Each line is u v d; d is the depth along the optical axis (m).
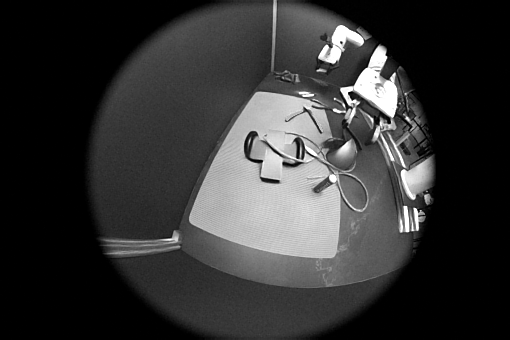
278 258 0.164
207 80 0.168
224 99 0.257
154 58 0.053
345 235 0.172
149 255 0.087
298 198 0.215
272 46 0.492
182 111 0.144
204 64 0.138
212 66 0.159
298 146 0.238
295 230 0.186
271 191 0.224
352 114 0.139
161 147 0.125
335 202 0.207
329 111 0.384
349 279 0.121
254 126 0.317
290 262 0.159
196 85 0.148
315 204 0.208
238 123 0.326
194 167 0.219
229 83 0.248
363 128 0.347
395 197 0.195
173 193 0.166
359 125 0.354
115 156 0.057
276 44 0.480
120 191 0.066
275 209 0.207
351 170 0.242
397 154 0.254
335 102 0.440
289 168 0.248
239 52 0.218
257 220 0.197
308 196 0.217
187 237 0.178
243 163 0.256
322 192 0.219
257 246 0.174
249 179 0.237
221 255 0.166
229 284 0.115
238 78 0.282
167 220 0.152
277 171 0.219
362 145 0.294
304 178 0.236
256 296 0.098
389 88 0.082
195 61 0.116
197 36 0.083
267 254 0.168
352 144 0.207
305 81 0.576
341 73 0.512
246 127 0.316
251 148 0.247
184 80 0.118
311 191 0.221
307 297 0.097
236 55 0.213
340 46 0.224
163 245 0.120
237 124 0.324
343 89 0.145
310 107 0.363
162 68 0.073
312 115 0.334
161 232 0.135
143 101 0.072
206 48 0.117
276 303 0.085
